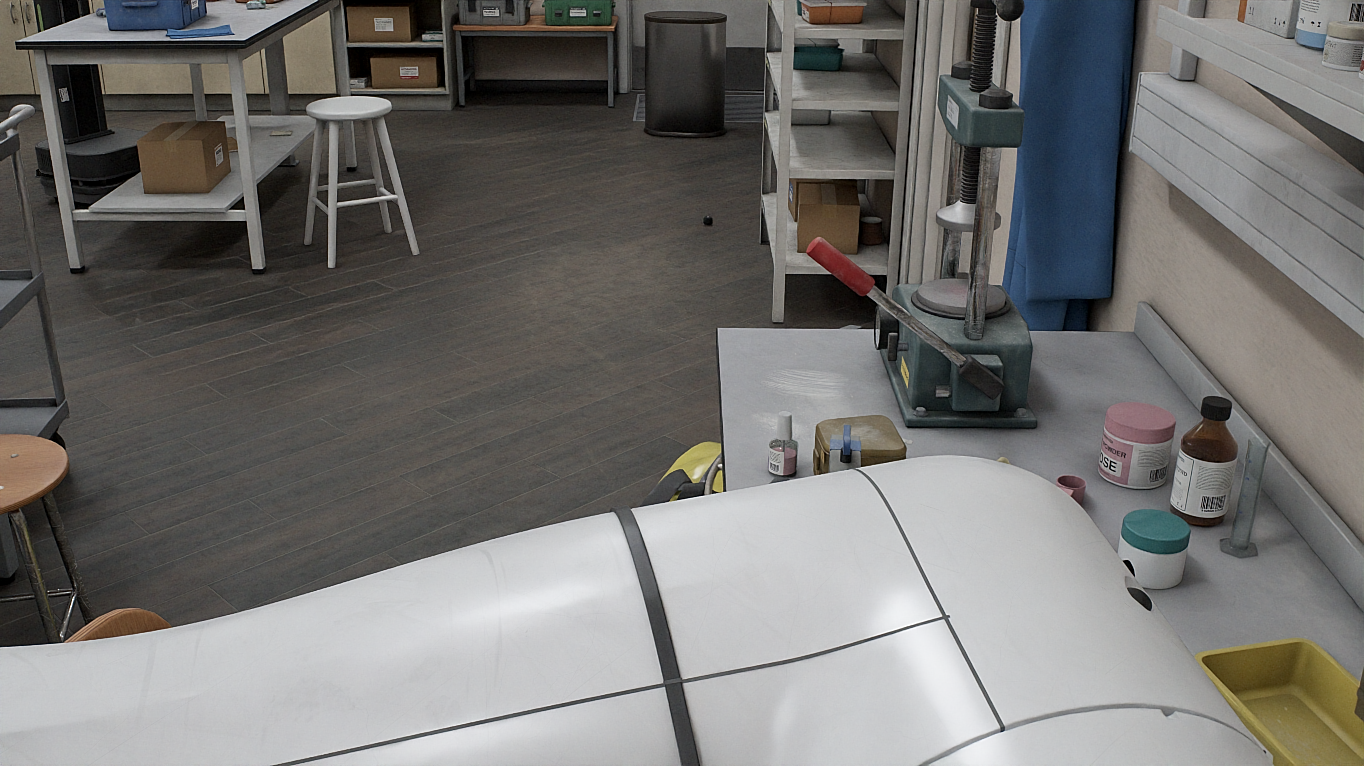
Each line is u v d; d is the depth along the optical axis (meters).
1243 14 1.341
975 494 0.279
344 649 0.257
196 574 2.997
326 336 4.332
